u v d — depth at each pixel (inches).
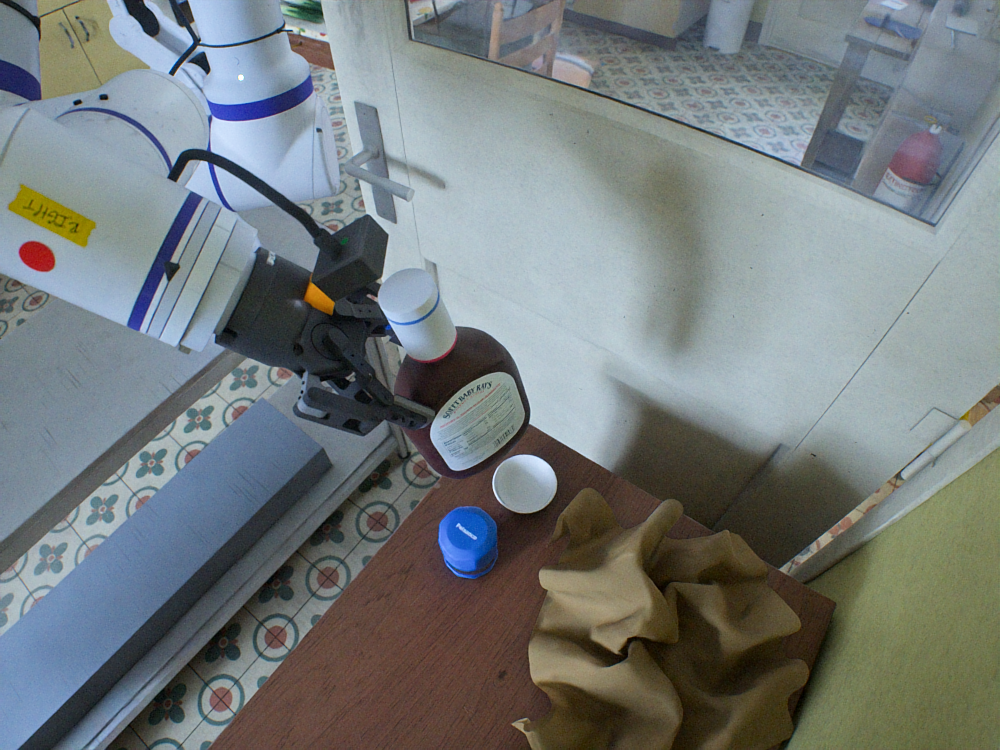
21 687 41.40
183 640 47.86
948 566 15.94
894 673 15.49
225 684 50.84
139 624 44.92
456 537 21.78
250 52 27.55
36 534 29.28
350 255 13.43
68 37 90.21
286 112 30.05
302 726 20.02
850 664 18.64
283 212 43.25
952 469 18.53
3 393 33.42
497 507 25.42
